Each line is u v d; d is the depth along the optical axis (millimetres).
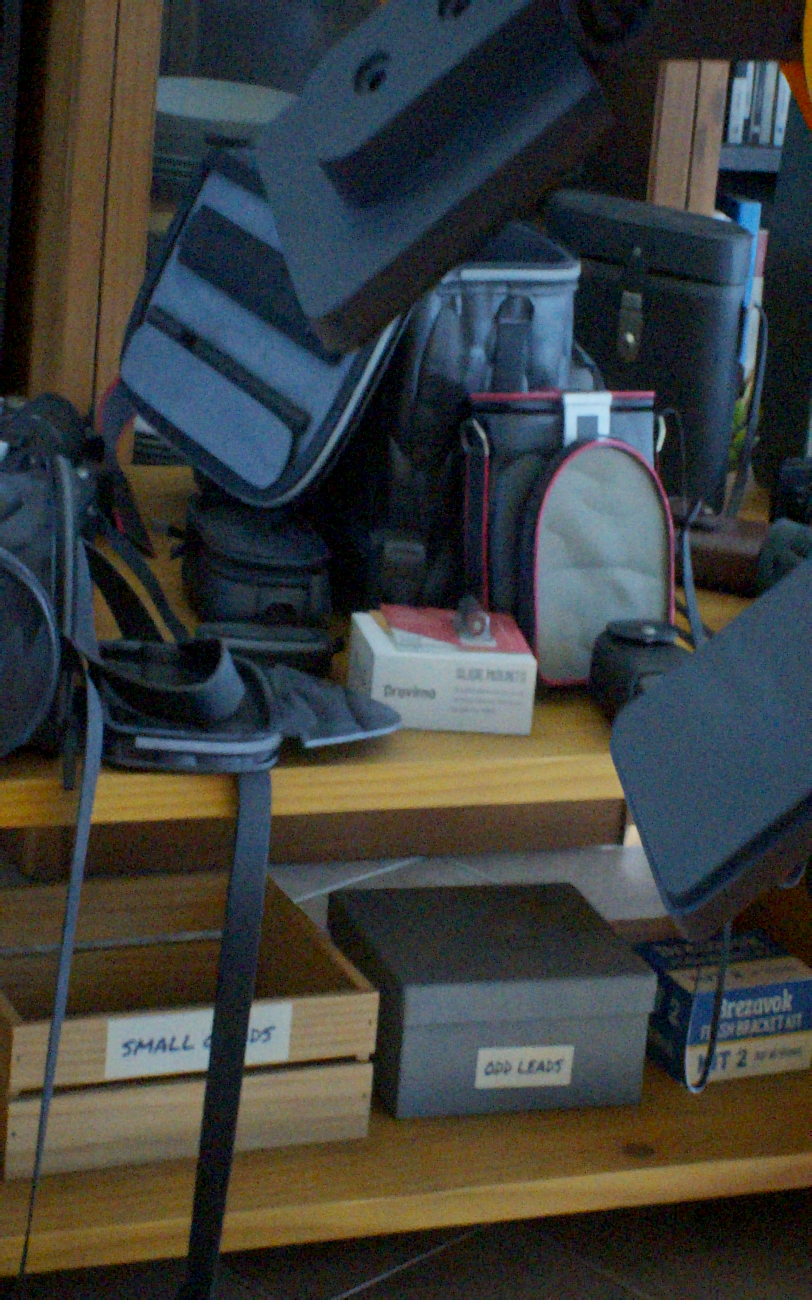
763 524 3240
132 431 3753
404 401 2878
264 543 2901
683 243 3306
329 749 2669
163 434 3063
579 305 3350
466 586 2877
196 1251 2674
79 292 3685
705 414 3338
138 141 3675
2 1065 2857
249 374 2977
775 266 3525
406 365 2873
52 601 2519
